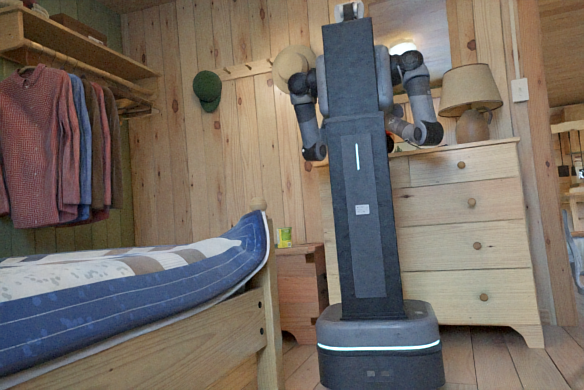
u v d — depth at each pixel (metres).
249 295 1.417
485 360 1.920
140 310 0.944
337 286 2.321
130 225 3.261
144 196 3.279
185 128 3.202
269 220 1.565
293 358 2.135
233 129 3.076
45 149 2.227
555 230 2.434
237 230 1.590
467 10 2.636
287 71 2.833
